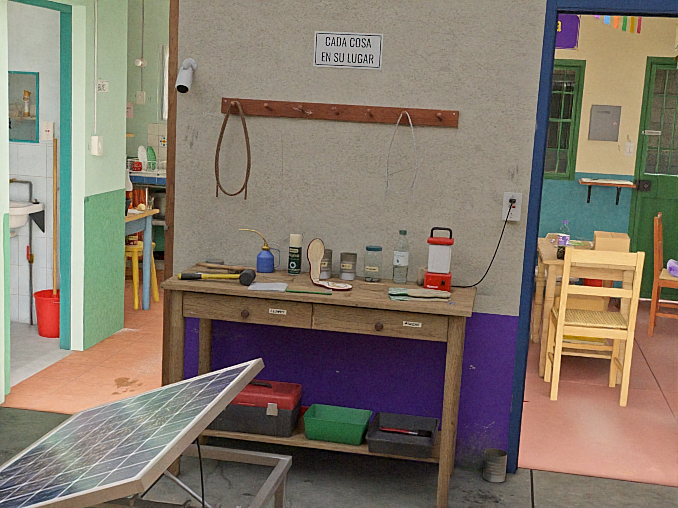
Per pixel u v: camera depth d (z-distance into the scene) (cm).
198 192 430.0
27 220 621.9
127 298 727.1
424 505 385.4
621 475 428.7
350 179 416.3
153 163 866.3
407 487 402.2
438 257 393.2
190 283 385.0
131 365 554.9
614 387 563.4
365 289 391.1
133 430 257.9
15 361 547.2
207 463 416.3
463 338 406.6
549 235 807.4
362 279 412.9
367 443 395.1
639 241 821.7
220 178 427.1
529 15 391.9
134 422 268.3
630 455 454.1
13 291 631.8
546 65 393.4
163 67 877.5
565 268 516.2
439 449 392.8
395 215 415.2
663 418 511.6
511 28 394.0
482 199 407.2
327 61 409.8
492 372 418.1
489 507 387.0
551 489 408.6
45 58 602.2
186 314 388.0
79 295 574.6
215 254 433.2
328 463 423.5
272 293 375.5
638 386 568.2
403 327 372.1
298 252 413.4
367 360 427.7
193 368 443.8
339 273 412.5
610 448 461.9
